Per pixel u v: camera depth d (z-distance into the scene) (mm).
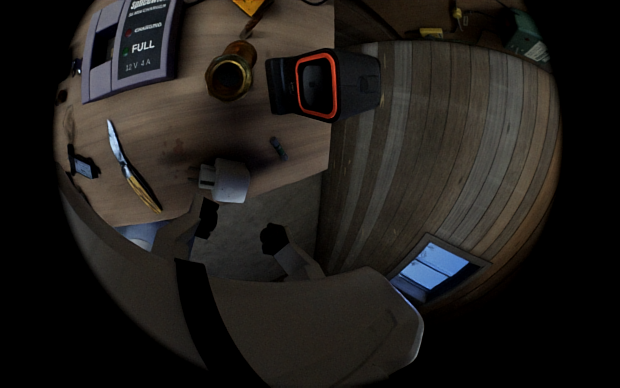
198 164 192
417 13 360
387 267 1070
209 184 170
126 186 103
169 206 164
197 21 128
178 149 166
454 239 545
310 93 189
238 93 136
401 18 451
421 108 775
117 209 82
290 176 317
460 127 566
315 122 318
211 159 205
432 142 744
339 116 141
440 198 699
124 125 97
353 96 143
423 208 810
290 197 1567
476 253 328
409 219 908
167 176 159
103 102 58
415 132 840
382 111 1027
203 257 1020
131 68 63
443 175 686
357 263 1467
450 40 431
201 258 1004
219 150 211
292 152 302
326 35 270
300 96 186
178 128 161
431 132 742
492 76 309
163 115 141
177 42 116
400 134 937
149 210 136
